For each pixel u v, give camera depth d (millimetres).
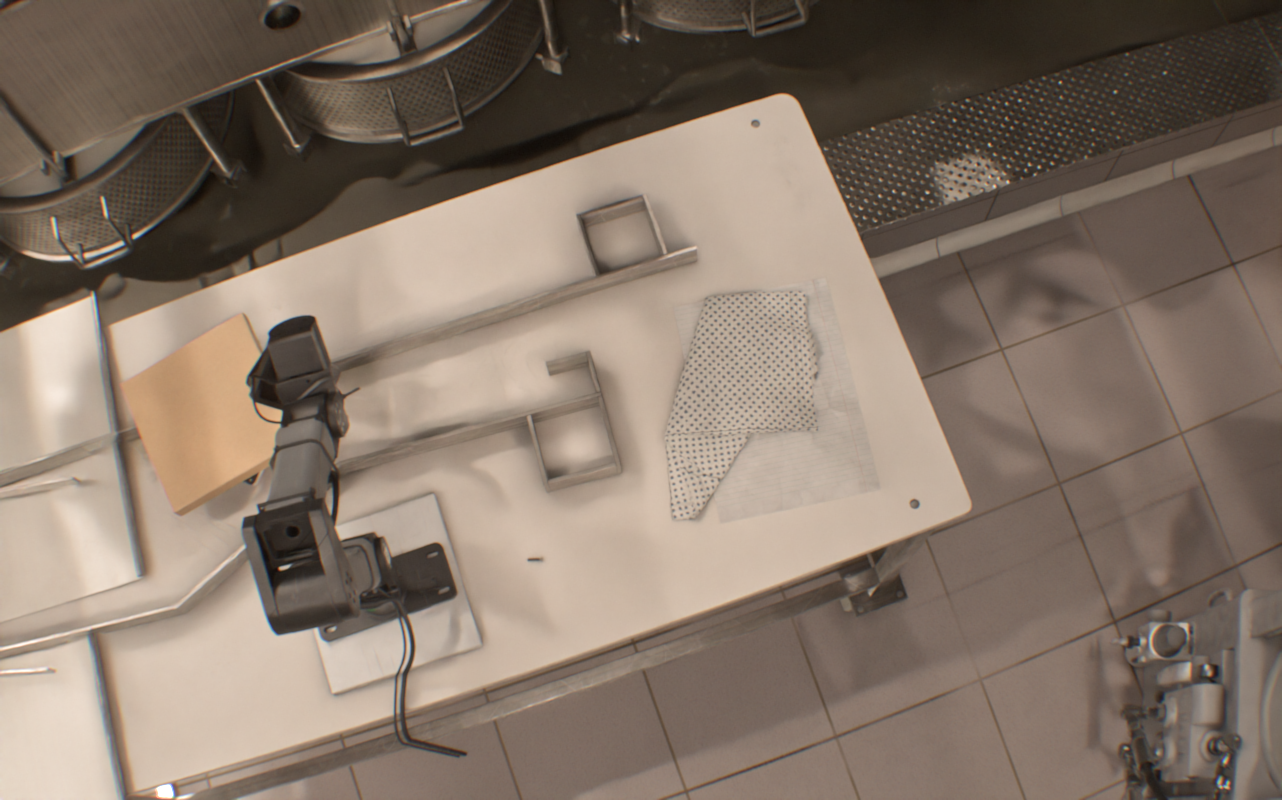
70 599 1616
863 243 2530
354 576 1346
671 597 1608
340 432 1412
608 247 1760
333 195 2702
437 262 1760
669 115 2740
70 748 1550
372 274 1757
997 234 2670
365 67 2230
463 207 1785
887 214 2479
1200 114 2543
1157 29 2796
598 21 2822
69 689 1576
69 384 1714
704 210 1774
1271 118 2651
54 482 1629
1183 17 2808
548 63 2499
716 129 1814
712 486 1645
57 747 1551
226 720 1567
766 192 1781
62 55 1900
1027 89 2565
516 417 1645
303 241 2670
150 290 2646
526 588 1616
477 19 2254
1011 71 2761
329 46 2175
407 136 2343
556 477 1661
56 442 1687
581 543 1633
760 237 1759
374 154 2731
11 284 2664
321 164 2727
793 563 1618
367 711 1569
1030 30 2796
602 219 1759
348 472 1663
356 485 1663
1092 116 2543
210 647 1597
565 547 1632
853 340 1709
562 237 1767
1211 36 2606
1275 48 2597
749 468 1658
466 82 2361
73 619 1611
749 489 1649
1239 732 1865
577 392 1696
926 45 2785
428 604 1589
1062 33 2793
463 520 1645
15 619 1611
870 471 1652
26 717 1564
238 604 1615
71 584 1623
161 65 2035
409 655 1536
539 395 1696
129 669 1589
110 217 2222
